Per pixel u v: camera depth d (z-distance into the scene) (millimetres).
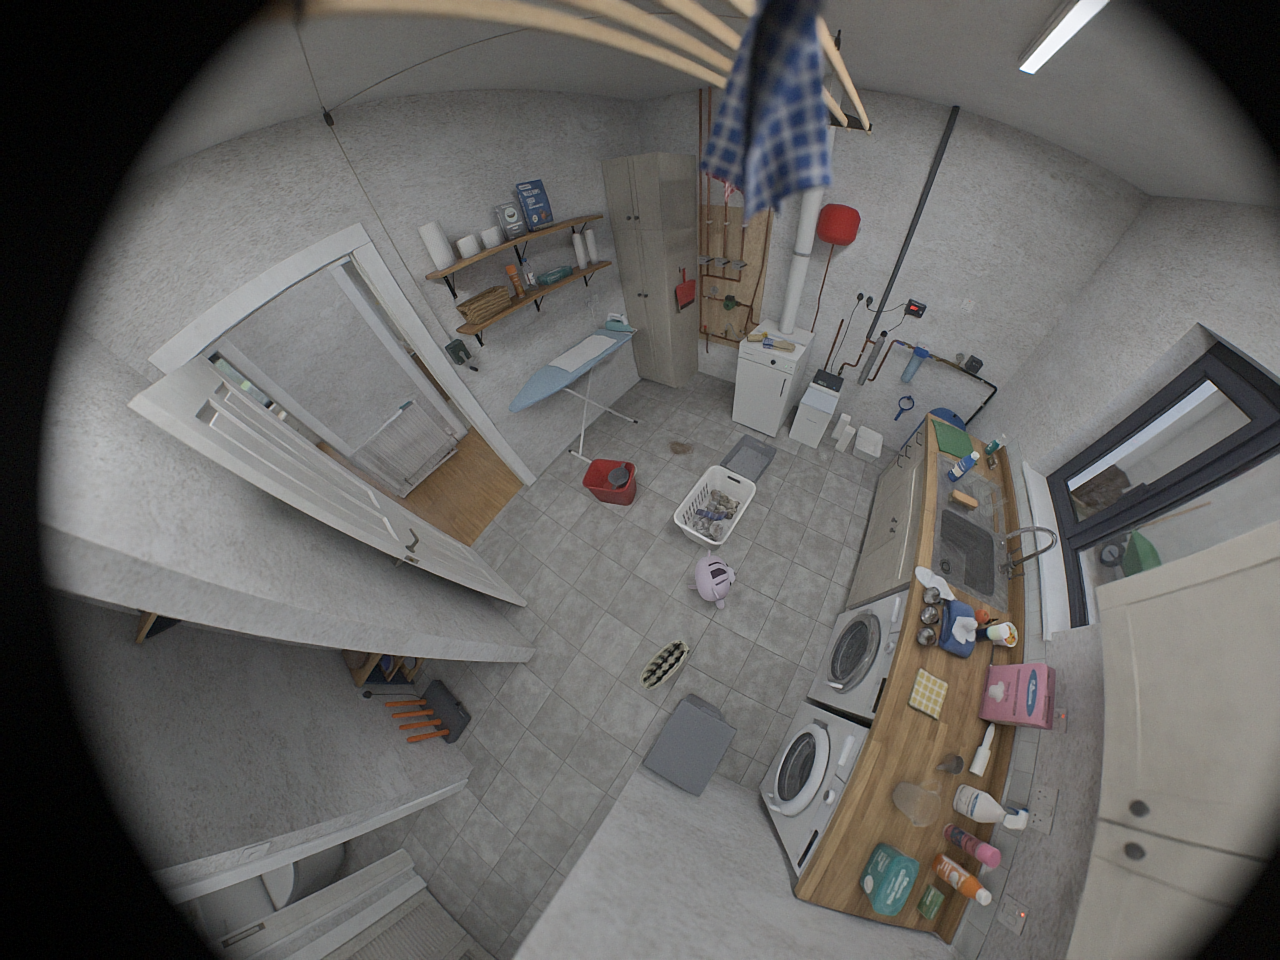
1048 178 558
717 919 343
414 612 880
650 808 717
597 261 1633
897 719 744
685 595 1868
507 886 805
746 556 2016
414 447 2081
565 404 2297
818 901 445
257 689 455
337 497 679
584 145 1095
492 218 1008
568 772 1251
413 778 809
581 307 1913
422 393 2049
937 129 688
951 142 704
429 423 2100
